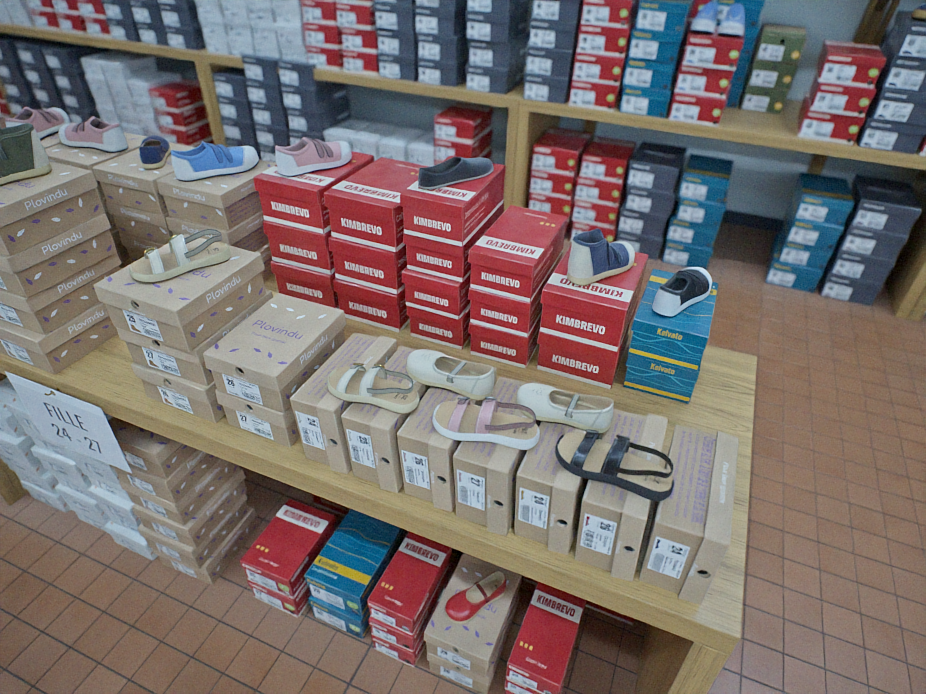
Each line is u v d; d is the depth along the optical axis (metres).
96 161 1.569
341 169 1.459
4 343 1.349
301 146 1.441
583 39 2.911
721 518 0.882
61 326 1.319
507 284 1.275
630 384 1.344
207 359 1.110
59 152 1.611
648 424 1.032
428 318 1.424
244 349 1.119
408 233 1.307
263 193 1.428
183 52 3.847
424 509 1.077
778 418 2.442
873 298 3.101
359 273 1.441
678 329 1.209
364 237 1.377
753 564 1.907
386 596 1.520
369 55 3.408
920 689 1.619
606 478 0.920
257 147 4.051
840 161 3.439
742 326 2.954
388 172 1.454
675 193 3.208
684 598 0.950
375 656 1.648
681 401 1.319
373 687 1.584
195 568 1.760
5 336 1.319
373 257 1.389
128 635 1.674
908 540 1.994
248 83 3.769
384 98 4.328
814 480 2.191
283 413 1.125
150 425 1.269
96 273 1.363
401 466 1.059
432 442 0.985
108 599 1.755
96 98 4.395
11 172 1.203
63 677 1.583
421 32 3.214
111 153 1.616
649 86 2.924
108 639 1.664
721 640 0.927
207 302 1.108
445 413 1.017
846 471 2.227
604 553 0.962
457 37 3.172
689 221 3.251
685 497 0.918
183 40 3.827
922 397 2.570
